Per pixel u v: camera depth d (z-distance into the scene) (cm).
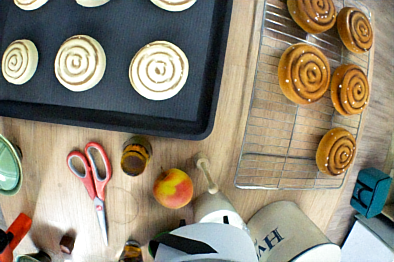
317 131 38.2
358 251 140.5
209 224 15.5
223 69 33.5
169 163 36.2
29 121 31.5
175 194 30.9
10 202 34.4
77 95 31.2
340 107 33.1
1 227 129.7
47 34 28.0
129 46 30.5
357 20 28.0
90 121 31.4
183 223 18.3
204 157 34.4
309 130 37.9
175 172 32.6
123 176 35.8
